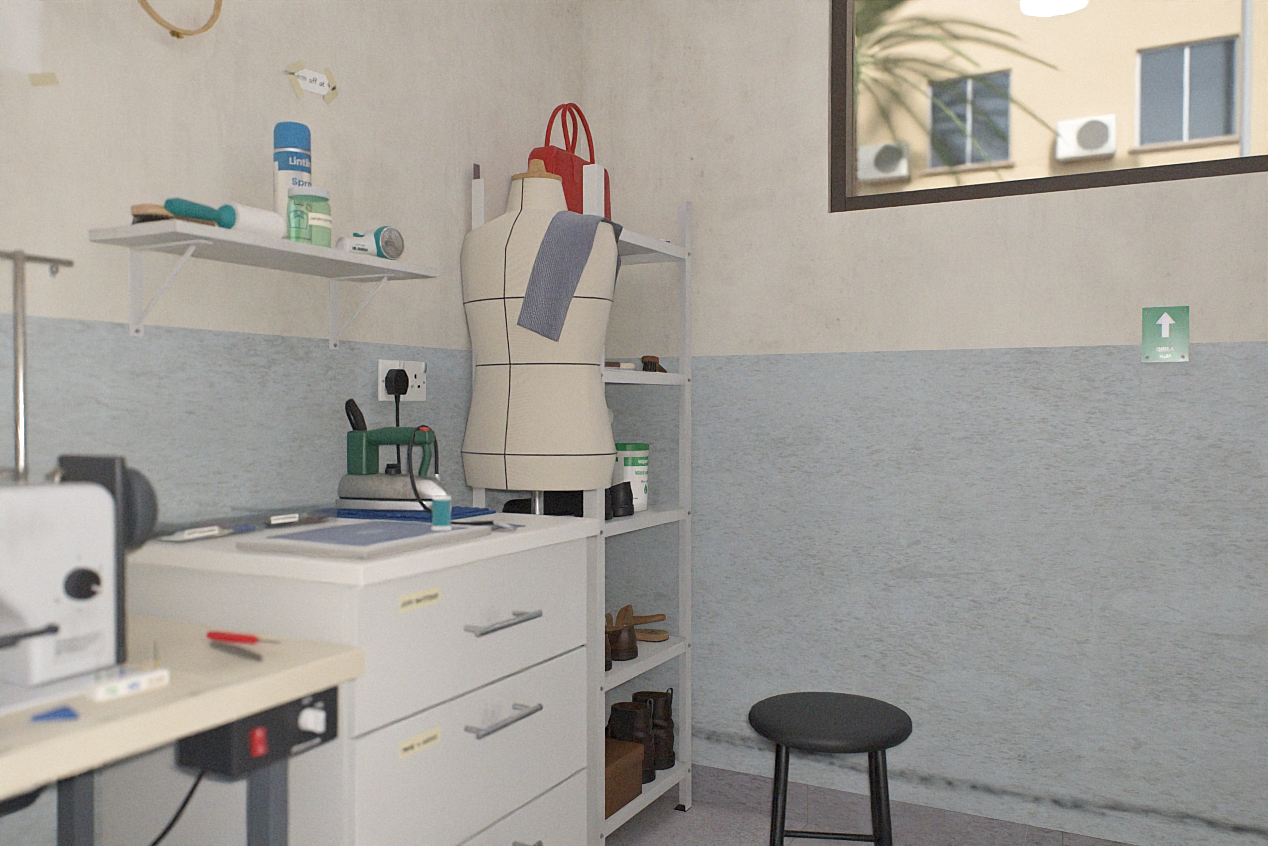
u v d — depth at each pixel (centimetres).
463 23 242.0
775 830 194.5
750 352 266.7
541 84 271.7
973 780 241.9
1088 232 228.5
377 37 216.1
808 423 259.6
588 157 288.9
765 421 265.0
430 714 148.3
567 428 200.8
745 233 266.9
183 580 150.1
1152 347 222.5
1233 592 216.5
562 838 180.5
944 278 243.3
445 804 151.5
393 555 140.9
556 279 198.4
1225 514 216.9
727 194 269.1
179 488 174.0
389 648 140.4
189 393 175.6
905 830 249.6
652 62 279.0
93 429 160.2
